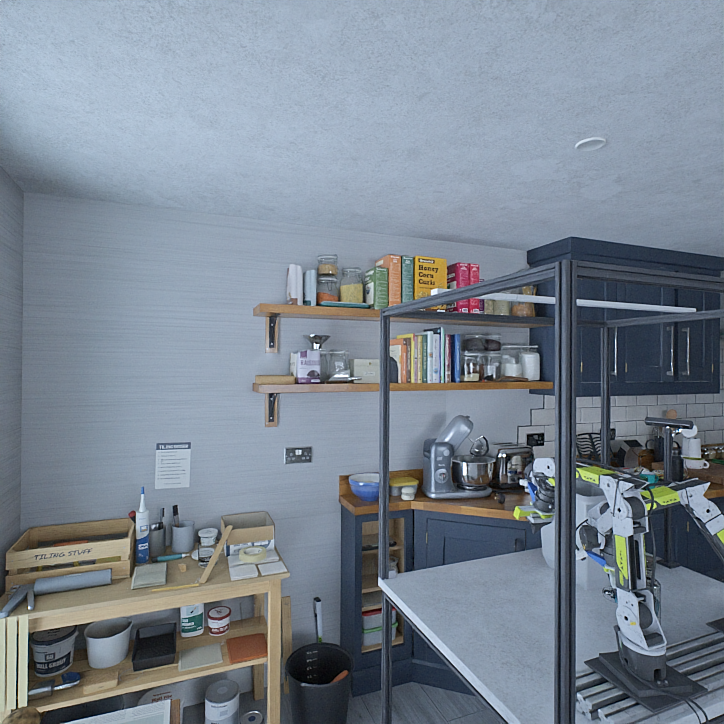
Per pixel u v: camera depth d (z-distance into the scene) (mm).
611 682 1126
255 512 2265
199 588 1742
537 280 1017
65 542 1914
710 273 3039
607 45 1052
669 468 1890
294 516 2376
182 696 1977
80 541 1927
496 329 2831
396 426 2586
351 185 1877
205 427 2222
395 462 2583
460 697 2243
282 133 1460
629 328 2768
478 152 1582
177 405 2177
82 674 1790
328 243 2447
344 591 2402
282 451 2355
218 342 2245
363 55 1091
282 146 1546
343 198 2023
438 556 2327
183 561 1967
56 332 2003
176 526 2105
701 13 956
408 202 2068
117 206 2090
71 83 1206
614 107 1303
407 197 2007
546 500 1425
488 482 2424
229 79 1185
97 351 2059
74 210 2029
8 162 1680
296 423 2382
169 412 2165
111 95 1259
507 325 2740
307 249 2406
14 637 1533
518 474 2594
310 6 943
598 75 1161
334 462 2454
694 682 1122
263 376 2135
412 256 2626
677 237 2601
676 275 1067
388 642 1755
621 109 1313
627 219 2289
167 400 2162
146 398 2130
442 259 2473
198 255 2213
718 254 2985
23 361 1960
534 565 1888
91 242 2052
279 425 2350
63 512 2010
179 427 2180
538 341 2843
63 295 2013
